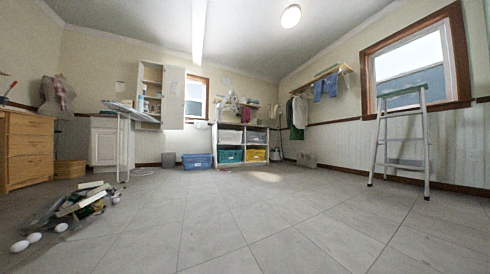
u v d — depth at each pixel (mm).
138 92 1817
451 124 954
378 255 421
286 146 3036
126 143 1656
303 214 722
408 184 1192
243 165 2258
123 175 1451
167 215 686
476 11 804
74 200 572
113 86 1787
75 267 340
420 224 571
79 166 1277
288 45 2029
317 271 379
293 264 408
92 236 481
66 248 402
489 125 779
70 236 462
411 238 486
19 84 1078
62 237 450
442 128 1003
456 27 891
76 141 1586
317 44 1978
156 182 1250
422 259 382
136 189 1041
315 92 1996
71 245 420
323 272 375
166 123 1938
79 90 1598
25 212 566
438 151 1023
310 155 2120
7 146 739
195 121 2257
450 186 942
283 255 446
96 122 1449
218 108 2050
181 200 878
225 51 2197
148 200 854
